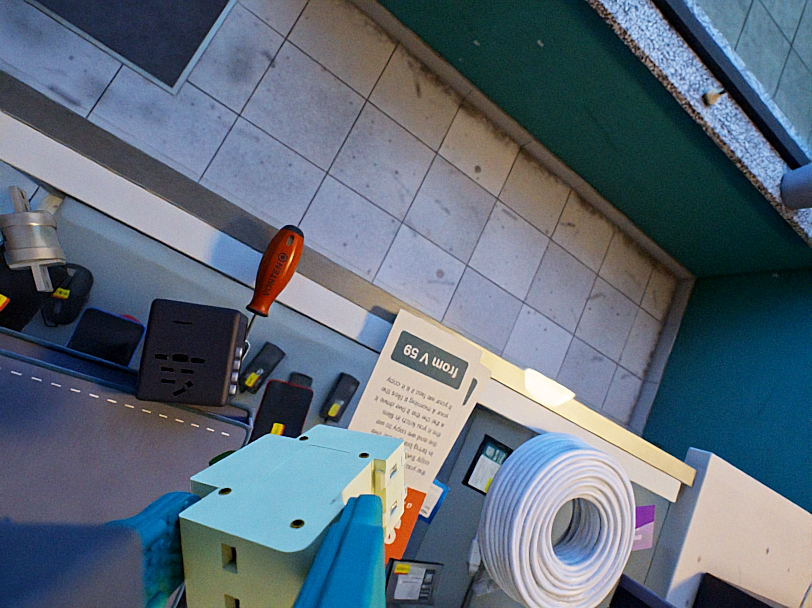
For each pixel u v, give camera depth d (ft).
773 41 7.347
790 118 7.581
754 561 1.930
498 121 4.982
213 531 0.408
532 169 5.286
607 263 5.817
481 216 4.991
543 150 5.103
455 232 4.853
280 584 0.381
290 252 1.005
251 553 0.390
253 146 3.973
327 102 4.247
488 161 5.022
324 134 4.239
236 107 3.911
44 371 0.803
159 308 0.828
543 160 5.271
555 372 5.471
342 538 0.349
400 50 4.557
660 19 3.447
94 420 0.835
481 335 5.012
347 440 0.610
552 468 1.223
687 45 3.585
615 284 5.884
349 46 4.330
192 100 3.765
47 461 0.806
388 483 0.561
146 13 3.604
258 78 3.984
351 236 4.363
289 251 1.003
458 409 1.267
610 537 1.302
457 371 1.264
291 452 0.571
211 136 3.829
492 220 5.054
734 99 3.854
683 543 1.735
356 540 0.345
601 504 1.297
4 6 3.244
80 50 3.437
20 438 0.790
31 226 0.812
